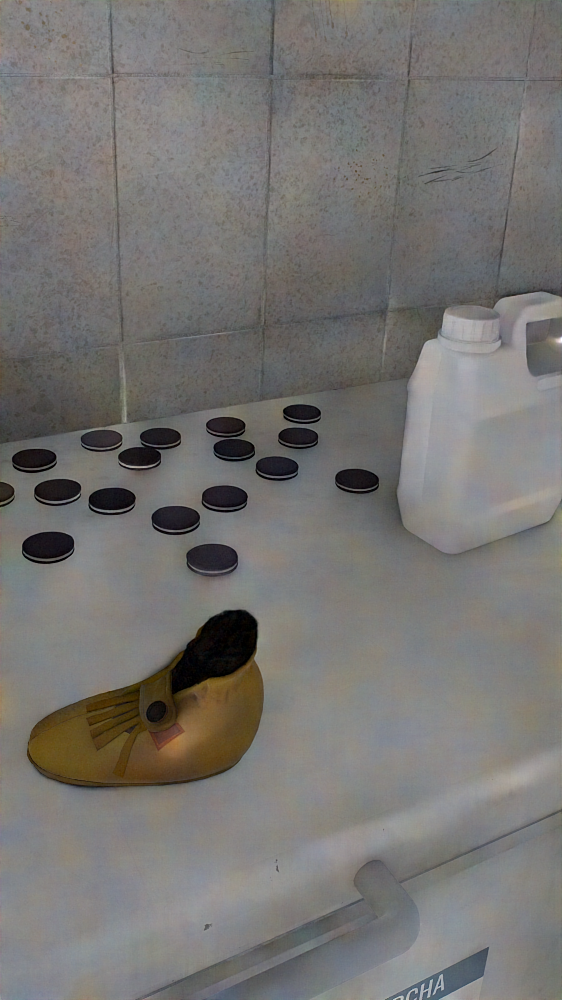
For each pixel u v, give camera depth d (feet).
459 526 2.777
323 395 4.000
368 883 1.865
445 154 4.357
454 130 4.328
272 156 3.952
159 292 3.958
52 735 1.964
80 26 3.394
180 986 1.833
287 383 4.460
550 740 2.152
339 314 4.438
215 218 3.945
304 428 3.603
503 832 2.106
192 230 3.917
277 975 1.667
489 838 2.087
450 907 2.147
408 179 4.317
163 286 3.956
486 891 2.195
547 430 2.835
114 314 3.902
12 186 3.505
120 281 3.859
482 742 2.137
